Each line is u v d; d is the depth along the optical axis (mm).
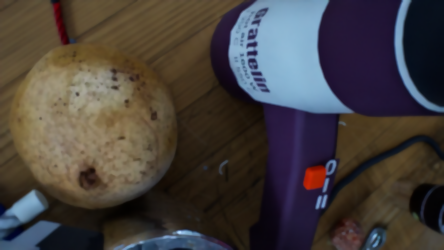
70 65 216
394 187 395
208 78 323
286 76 218
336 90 186
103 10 290
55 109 211
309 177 255
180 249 227
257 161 346
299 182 265
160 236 224
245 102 336
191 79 318
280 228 287
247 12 271
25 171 284
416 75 145
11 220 211
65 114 209
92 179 219
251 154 343
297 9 208
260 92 263
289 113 257
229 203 341
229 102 331
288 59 211
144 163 225
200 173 330
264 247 315
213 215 338
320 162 263
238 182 342
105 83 211
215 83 325
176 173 323
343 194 380
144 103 219
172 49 311
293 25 206
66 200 239
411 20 141
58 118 210
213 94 326
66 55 221
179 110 318
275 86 235
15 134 227
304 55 198
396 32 146
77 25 285
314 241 375
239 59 266
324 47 180
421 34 137
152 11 302
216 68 312
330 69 181
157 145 228
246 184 345
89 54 220
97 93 209
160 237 223
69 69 215
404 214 411
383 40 150
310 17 195
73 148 211
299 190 269
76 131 209
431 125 410
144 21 301
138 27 300
